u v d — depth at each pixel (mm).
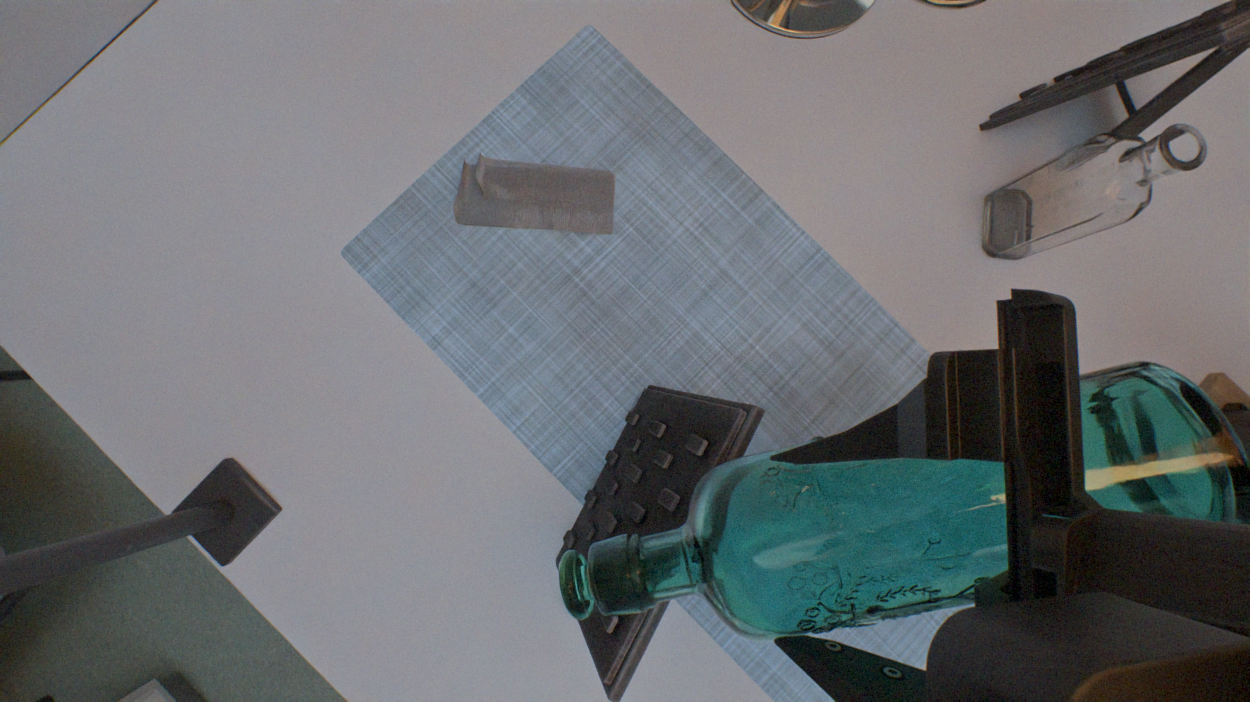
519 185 533
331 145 535
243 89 539
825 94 547
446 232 528
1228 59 428
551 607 502
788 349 523
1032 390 167
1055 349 168
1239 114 553
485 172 532
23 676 1333
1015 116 506
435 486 509
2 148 530
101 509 1369
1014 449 160
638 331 523
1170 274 537
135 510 1370
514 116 539
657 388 490
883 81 549
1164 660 88
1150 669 87
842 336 525
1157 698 87
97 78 538
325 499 507
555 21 549
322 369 517
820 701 497
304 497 507
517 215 530
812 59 550
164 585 1356
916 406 176
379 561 503
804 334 525
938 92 549
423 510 507
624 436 487
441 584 502
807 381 521
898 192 540
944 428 166
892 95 548
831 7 545
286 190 531
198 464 508
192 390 513
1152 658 88
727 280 528
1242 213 544
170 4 545
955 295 532
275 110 537
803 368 522
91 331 517
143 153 532
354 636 497
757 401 519
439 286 523
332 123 537
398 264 525
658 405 449
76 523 1365
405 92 541
